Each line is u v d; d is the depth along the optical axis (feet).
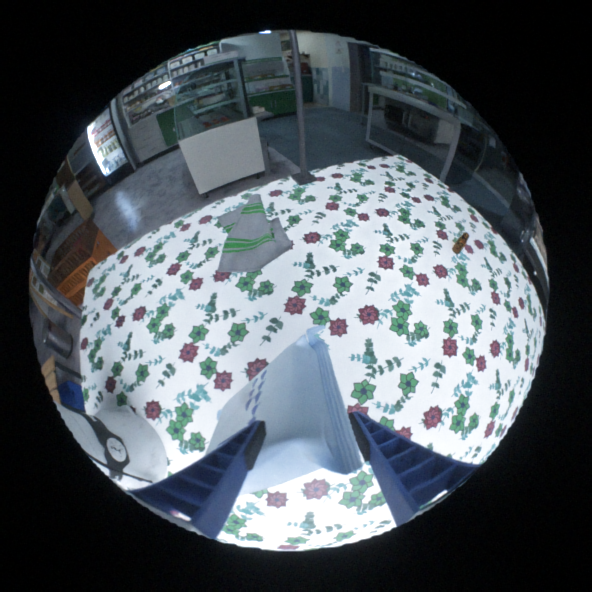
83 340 1.196
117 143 7.411
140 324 1.243
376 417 0.872
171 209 6.229
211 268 1.437
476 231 1.466
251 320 1.206
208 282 1.375
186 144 4.505
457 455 0.649
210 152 5.037
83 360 1.103
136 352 1.136
